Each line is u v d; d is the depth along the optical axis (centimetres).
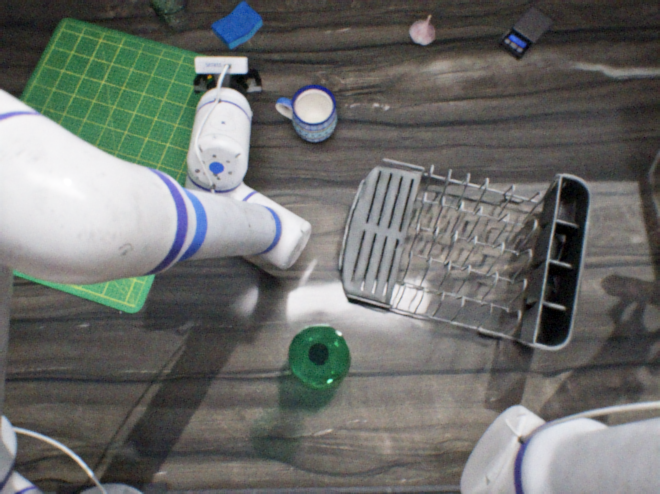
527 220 113.2
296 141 119.0
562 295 102.0
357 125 119.7
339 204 114.9
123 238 43.4
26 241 39.9
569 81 121.7
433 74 122.8
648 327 106.9
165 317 109.1
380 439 102.2
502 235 112.4
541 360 105.5
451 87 121.9
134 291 110.4
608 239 111.8
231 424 103.4
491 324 107.6
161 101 121.9
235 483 100.6
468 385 104.5
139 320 109.0
